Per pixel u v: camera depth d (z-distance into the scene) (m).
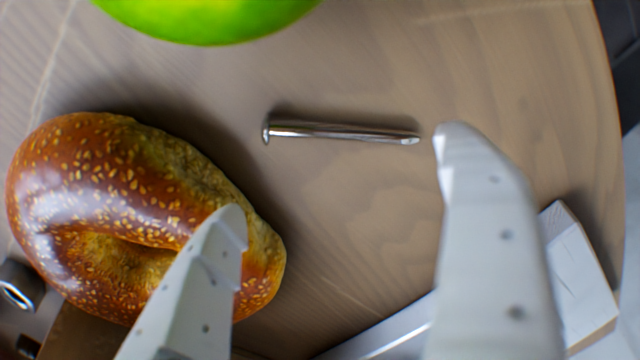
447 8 0.070
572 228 0.097
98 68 0.074
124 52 0.072
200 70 0.077
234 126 0.088
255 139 0.090
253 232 0.096
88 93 0.078
